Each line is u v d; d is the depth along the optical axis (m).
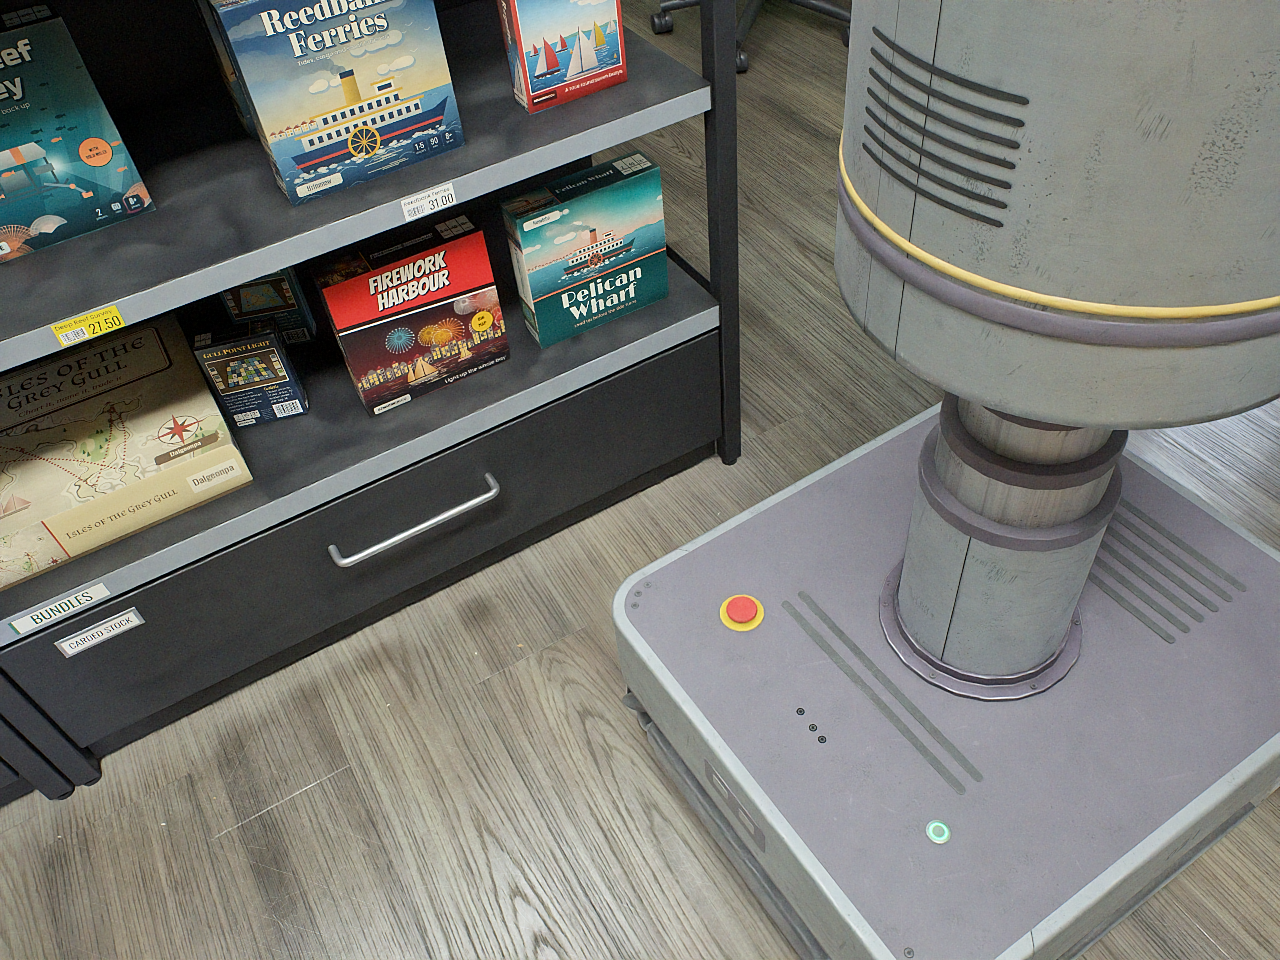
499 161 1.099
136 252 1.031
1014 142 0.538
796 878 0.951
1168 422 0.635
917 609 1.016
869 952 0.866
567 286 1.320
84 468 1.172
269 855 1.262
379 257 1.189
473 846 1.248
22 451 1.200
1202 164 0.509
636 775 1.294
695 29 2.752
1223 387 0.617
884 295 0.679
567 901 1.194
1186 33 0.468
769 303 1.925
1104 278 0.566
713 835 1.188
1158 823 0.919
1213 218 0.529
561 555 1.548
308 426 1.298
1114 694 1.008
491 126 1.152
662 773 1.293
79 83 0.978
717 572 1.148
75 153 1.011
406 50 1.030
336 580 1.348
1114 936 1.123
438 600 1.509
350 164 1.070
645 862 1.218
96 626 1.193
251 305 1.354
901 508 1.190
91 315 0.973
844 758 0.984
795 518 1.193
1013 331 0.614
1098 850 0.906
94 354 1.317
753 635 1.087
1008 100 0.526
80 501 1.136
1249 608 1.063
